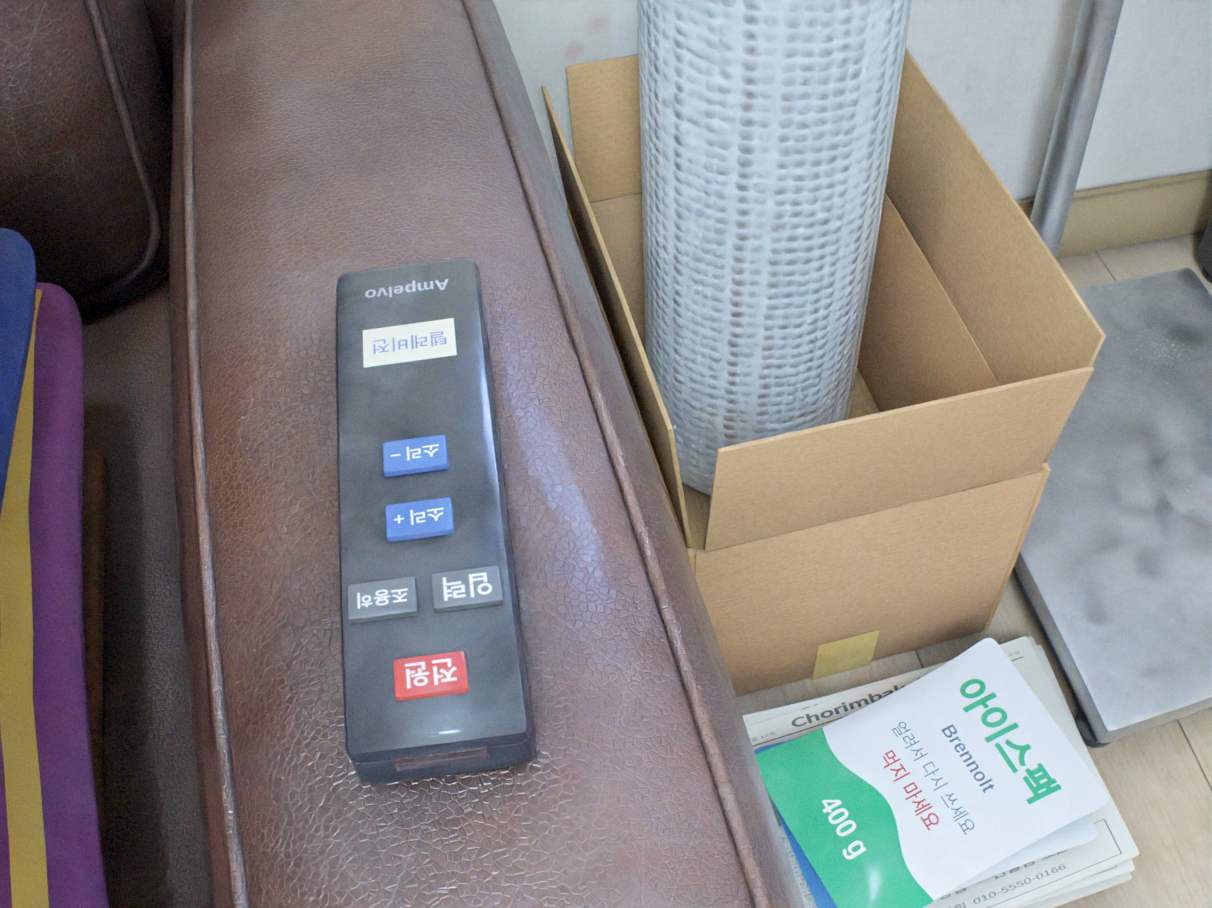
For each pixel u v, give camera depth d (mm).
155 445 594
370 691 315
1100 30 918
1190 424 1020
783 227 822
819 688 974
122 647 524
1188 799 899
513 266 444
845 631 930
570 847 310
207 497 399
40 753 374
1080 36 935
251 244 451
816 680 979
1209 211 1253
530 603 354
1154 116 1138
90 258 606
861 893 779
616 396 435
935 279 942
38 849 354
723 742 352
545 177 513
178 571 551
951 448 762
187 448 424
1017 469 814
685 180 818
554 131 898
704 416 994
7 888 341
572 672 341
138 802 481
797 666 955
